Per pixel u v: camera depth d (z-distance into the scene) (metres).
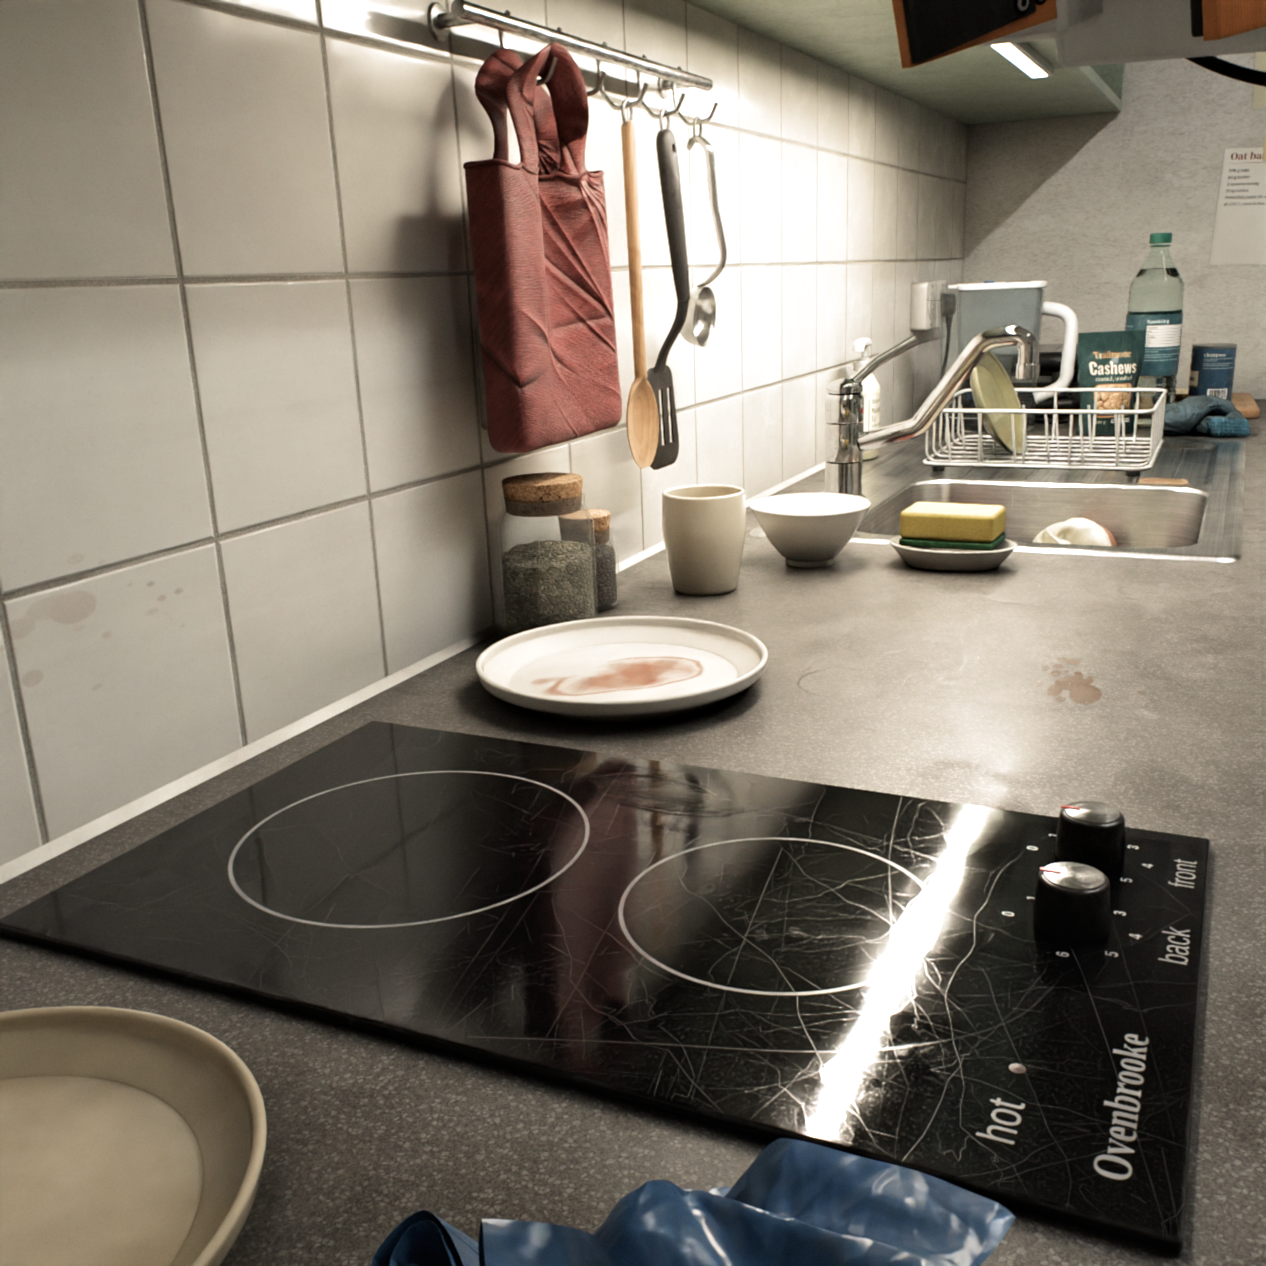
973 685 0.868
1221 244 2.419
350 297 0.845
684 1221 0.337
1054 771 0.717
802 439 1.757
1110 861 0.583
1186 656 0.913
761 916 0.557
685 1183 0.404
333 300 0.829
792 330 1.676
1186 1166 0.396
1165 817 0.653
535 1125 0.435
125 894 0.602
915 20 0.208
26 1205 0.399
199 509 0.738
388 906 0.579
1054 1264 0.367
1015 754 0.744
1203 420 1.984
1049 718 0.800
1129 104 2.423
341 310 0.838
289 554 0.812
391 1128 0.436
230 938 0.557
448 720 0.840
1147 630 0.980
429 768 0.742
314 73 0.795
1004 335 1.414
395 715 0.854
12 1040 0.474
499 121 0.910
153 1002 0.520
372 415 0.877
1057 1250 0.372
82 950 0.556
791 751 0.762
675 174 1.145
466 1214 0.395
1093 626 0.996
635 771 0.725
